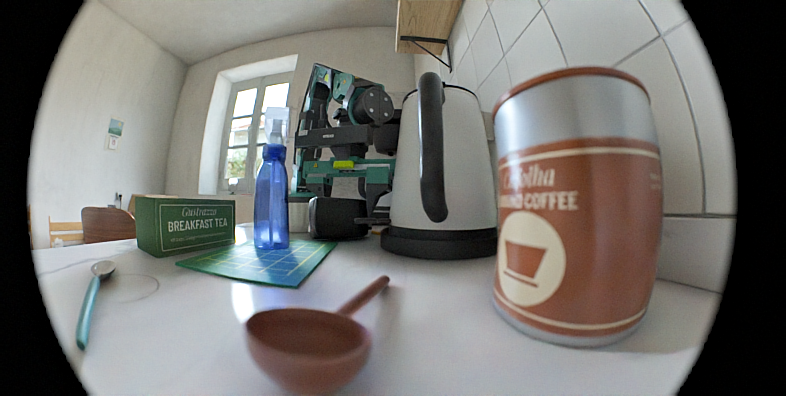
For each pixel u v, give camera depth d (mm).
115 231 419
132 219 490
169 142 1667
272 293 128
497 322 93
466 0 450
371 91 330
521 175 90
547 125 73
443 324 98
